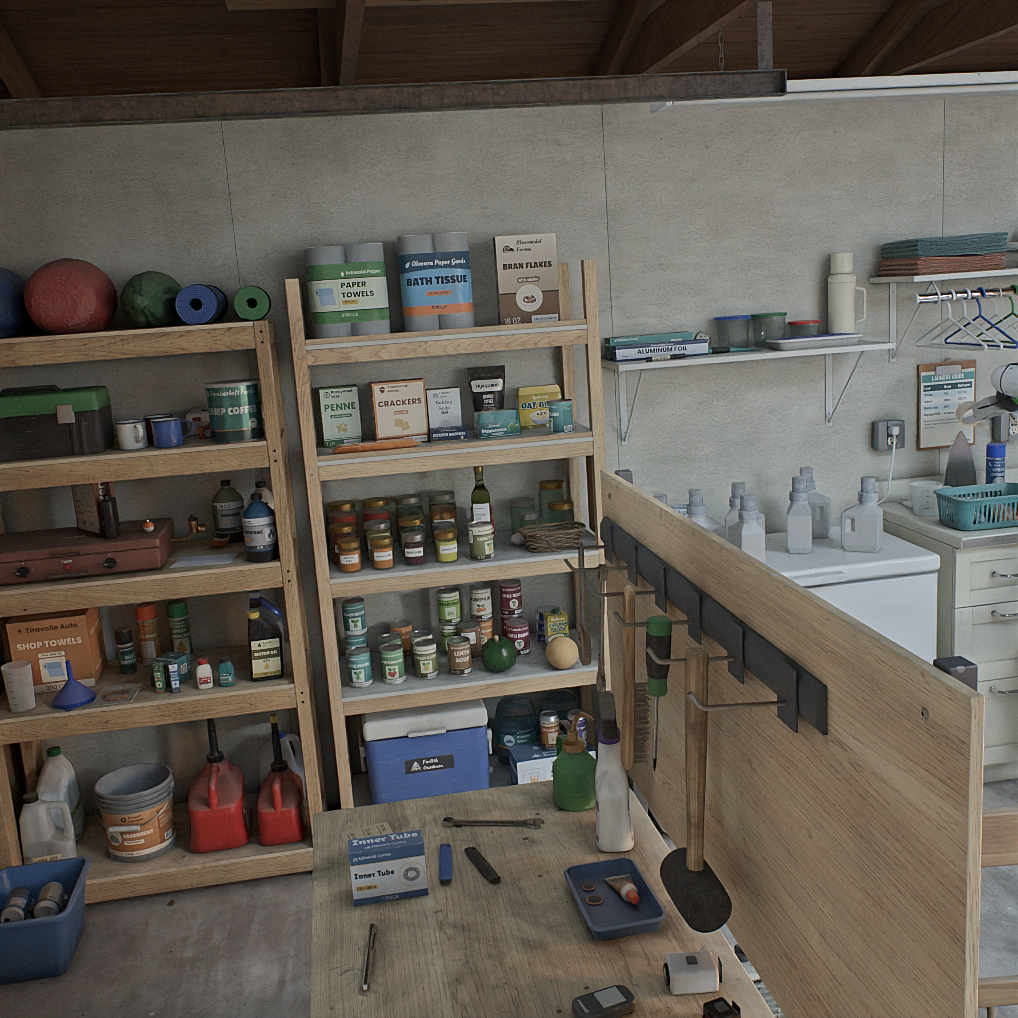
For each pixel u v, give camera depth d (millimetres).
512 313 3376
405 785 3460
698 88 2402
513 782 3616
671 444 3793
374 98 2291
